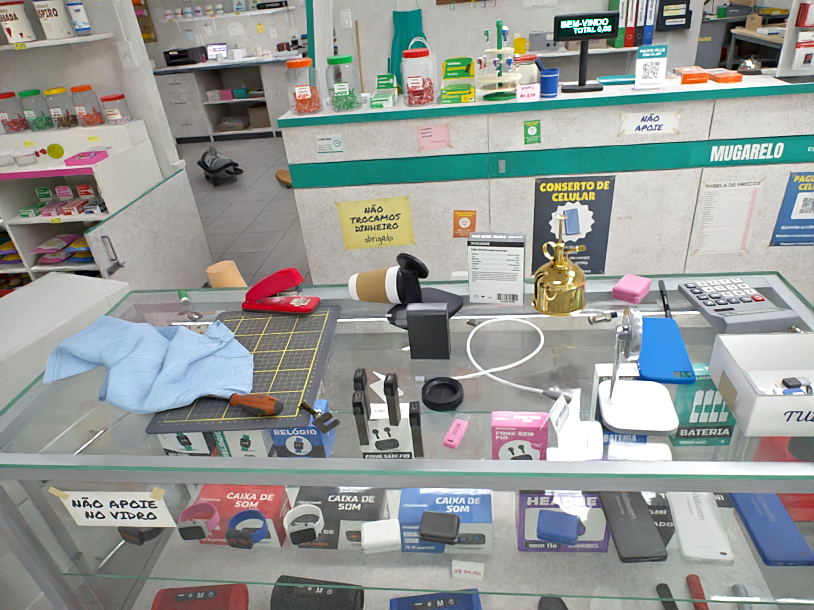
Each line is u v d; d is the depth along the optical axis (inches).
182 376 31.20
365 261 91.24
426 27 149.58
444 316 29.50
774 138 75.13
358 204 86.04
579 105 74.67
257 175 206.19
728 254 84.49
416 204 85.18
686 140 76.41
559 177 80.79
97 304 61.77
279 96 246.86
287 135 81.48
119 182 101.64
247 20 257.65
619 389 27.06
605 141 77.55
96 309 61.73
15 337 56.39
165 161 114.28
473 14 146.85
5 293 114.04
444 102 78.42
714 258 85.06
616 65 149.91
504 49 75.48
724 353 26.26
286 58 238.82
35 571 31.97
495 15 146.47
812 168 76.69
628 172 79.52
